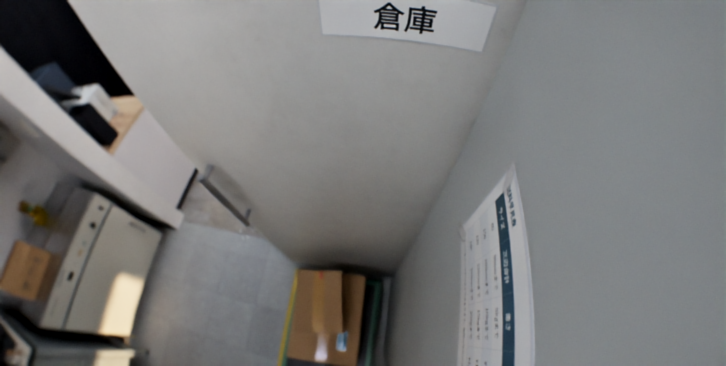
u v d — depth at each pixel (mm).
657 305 61
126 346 1114
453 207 402
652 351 57
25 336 533
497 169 248
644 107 77
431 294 458
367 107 401
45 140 725
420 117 405
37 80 801
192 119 466
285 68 346
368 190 642
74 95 909
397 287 1093
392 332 1000
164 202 1534
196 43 305
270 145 523
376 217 784
